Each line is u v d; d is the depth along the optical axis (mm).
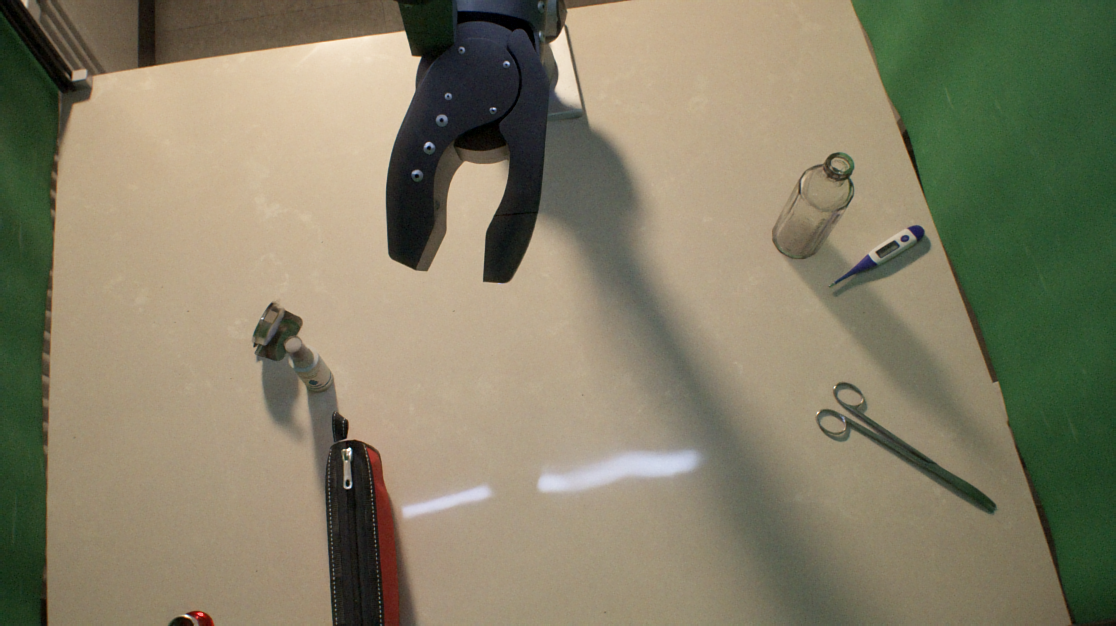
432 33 431
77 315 984
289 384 955
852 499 909
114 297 992
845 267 1004
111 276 1002
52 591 876
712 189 1041
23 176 975
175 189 1042
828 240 1017
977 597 873
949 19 929
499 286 997
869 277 1000
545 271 1003
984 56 883
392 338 974
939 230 1015
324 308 987
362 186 1044
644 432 934
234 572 884
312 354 888
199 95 1090
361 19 2222
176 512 906
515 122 441
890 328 977
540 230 1022
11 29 979
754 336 974
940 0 934
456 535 896
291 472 920
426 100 439
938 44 961
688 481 916
